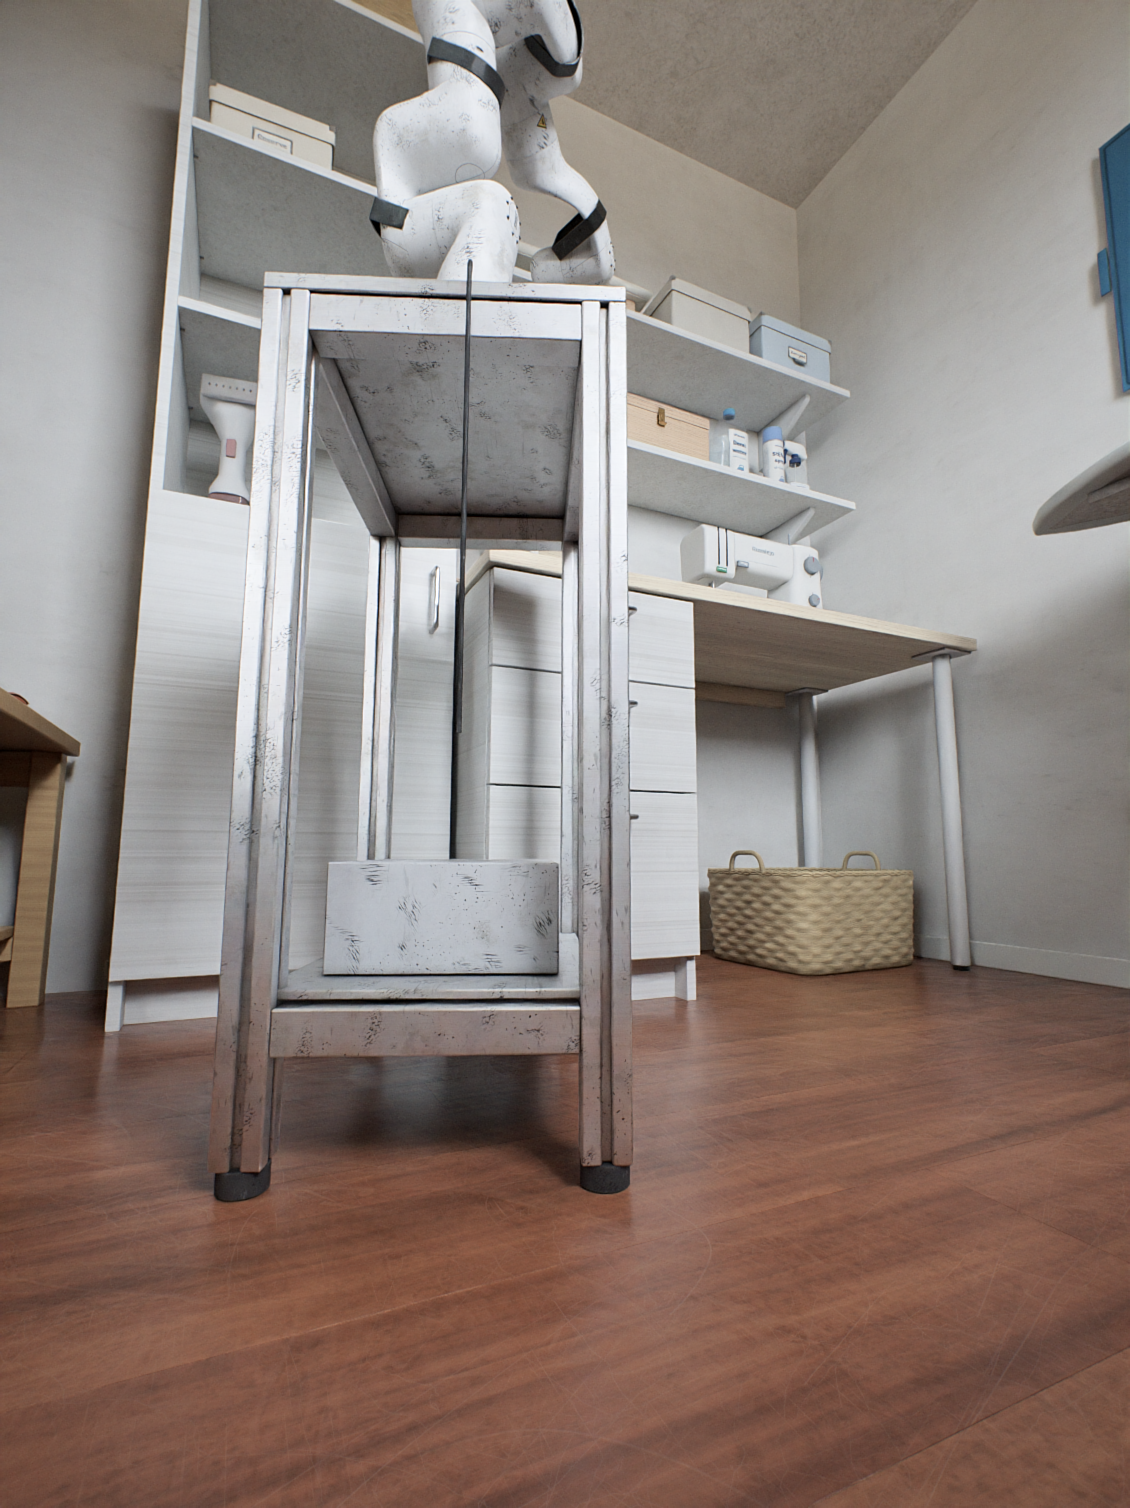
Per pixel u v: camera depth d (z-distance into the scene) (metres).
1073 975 1.464
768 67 1.964
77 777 1.356
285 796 0.577
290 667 0.586
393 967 0.634
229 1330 0.388
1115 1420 0.329
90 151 1.492
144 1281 0.432
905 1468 0.302
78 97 1.494
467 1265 0.449
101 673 1.392
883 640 1.581
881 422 2.014
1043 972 1.518
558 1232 0.488
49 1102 0.737
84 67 1.506
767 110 2.077
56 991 1.305
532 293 0.635
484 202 0.837
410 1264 0.450
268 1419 0.327
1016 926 1.587
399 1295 0.419
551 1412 0.332
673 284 1.813
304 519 0.623
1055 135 1.610
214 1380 0.351
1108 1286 0.430
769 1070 0.853
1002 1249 0.470
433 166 0.871
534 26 0.893
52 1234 0.484
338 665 1.201
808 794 2.031
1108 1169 0.589
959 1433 0.321
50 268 1.435
